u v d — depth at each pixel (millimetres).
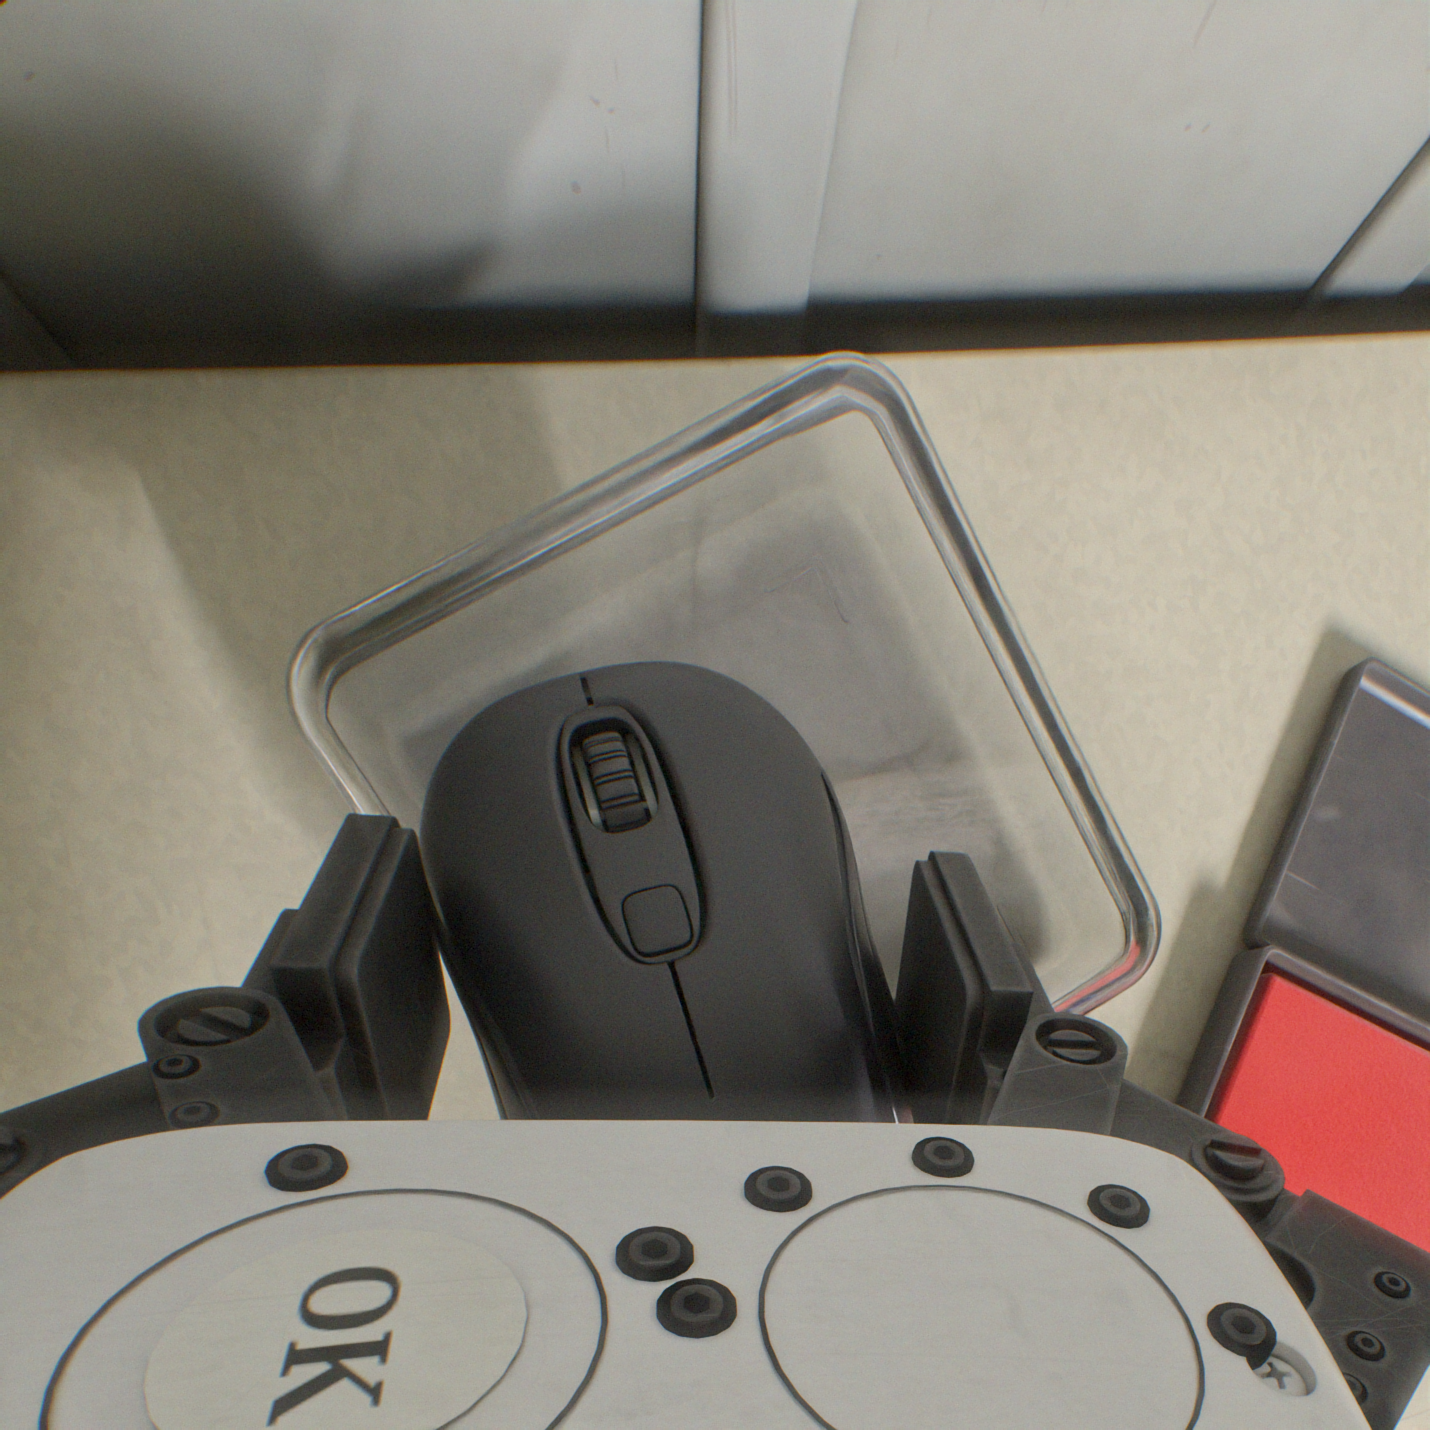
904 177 205
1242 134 209
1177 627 244
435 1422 59
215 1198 73
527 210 199
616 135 187
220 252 197
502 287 216
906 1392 65
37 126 167
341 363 229
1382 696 254
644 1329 66
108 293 202
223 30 158
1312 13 186
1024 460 230
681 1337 66
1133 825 248
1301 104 205
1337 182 226
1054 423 231
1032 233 225
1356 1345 100
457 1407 60
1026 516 232
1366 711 254
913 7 173
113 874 204
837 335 245
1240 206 228
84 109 166
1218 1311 77
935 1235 78
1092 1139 94
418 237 201
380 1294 66
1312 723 255
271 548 202
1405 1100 260
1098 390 232
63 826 201
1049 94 193
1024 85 190
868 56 180
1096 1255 80
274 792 208
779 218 205
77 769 200
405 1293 66
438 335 226
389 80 171
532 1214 74
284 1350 62
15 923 201
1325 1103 255
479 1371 62
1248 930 254
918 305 240
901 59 182
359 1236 70
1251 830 255
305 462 201
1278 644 250
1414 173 224
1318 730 255
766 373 216
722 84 176
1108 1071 115
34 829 200
